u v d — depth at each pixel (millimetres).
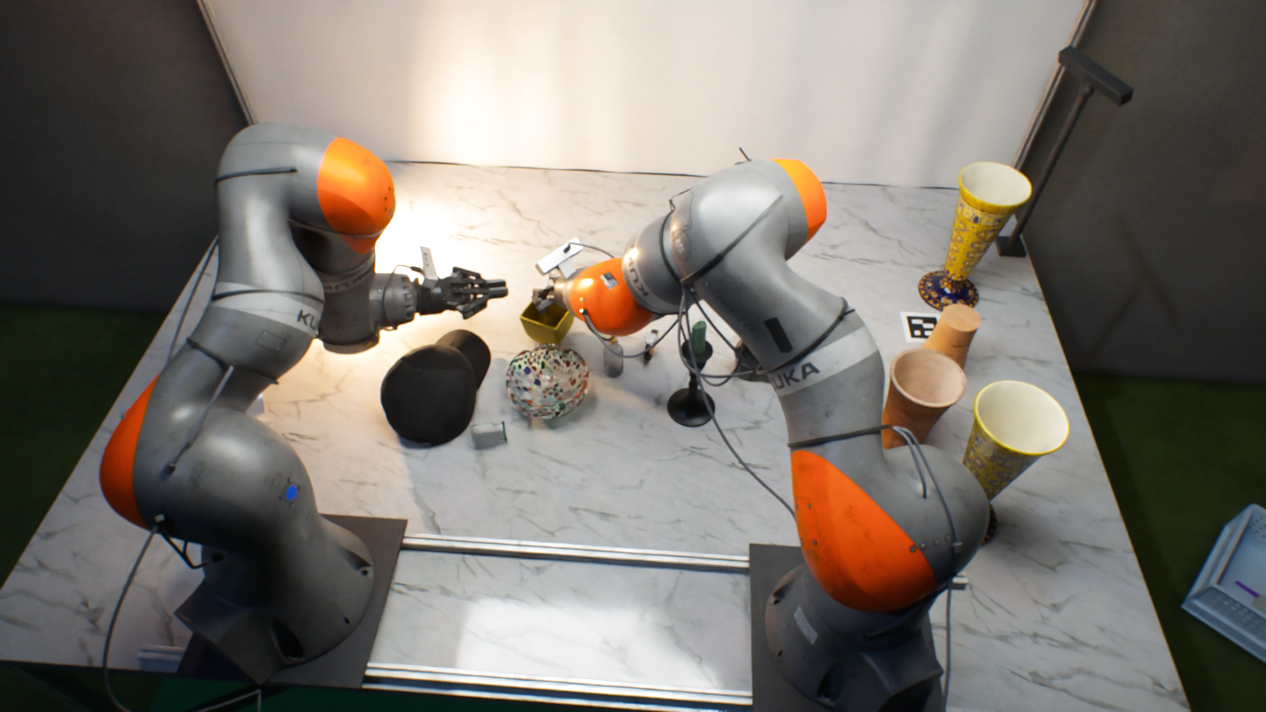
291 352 1049
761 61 1795
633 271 1152
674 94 1882
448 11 1761
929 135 1906
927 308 1755
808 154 1981
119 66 2051
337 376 1625
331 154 1070
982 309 1754
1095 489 1465
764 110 1889
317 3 1768
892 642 1083
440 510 1431
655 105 1906
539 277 1811
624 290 1272
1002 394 1249
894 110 1868
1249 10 1721
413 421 1460
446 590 1335
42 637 1282
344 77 1903
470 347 1625
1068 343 2547
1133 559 1377
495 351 1670
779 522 1419
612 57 1817
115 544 1386
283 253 1051
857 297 1775
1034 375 1636
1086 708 1220
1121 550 1388
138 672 1260
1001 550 1387
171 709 1732
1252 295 2332
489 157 2050
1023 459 1183
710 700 1205
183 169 2293
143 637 1283
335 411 1569
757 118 1906
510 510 1432
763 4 1697
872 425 931
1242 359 2539
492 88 1898
